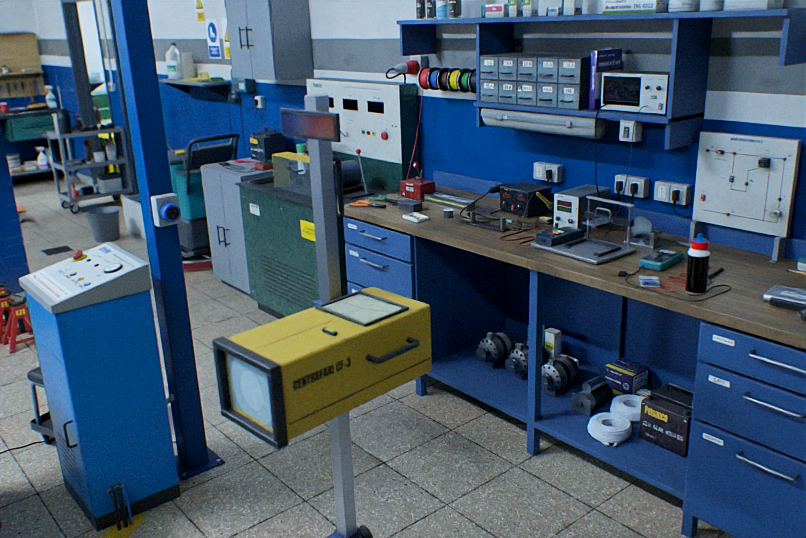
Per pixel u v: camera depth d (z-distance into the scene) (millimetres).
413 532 2843
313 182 2261
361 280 3978
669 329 3347
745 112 2910
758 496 2472
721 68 2942
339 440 2509
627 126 3025
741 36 2856
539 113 3377
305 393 1988
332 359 2031
